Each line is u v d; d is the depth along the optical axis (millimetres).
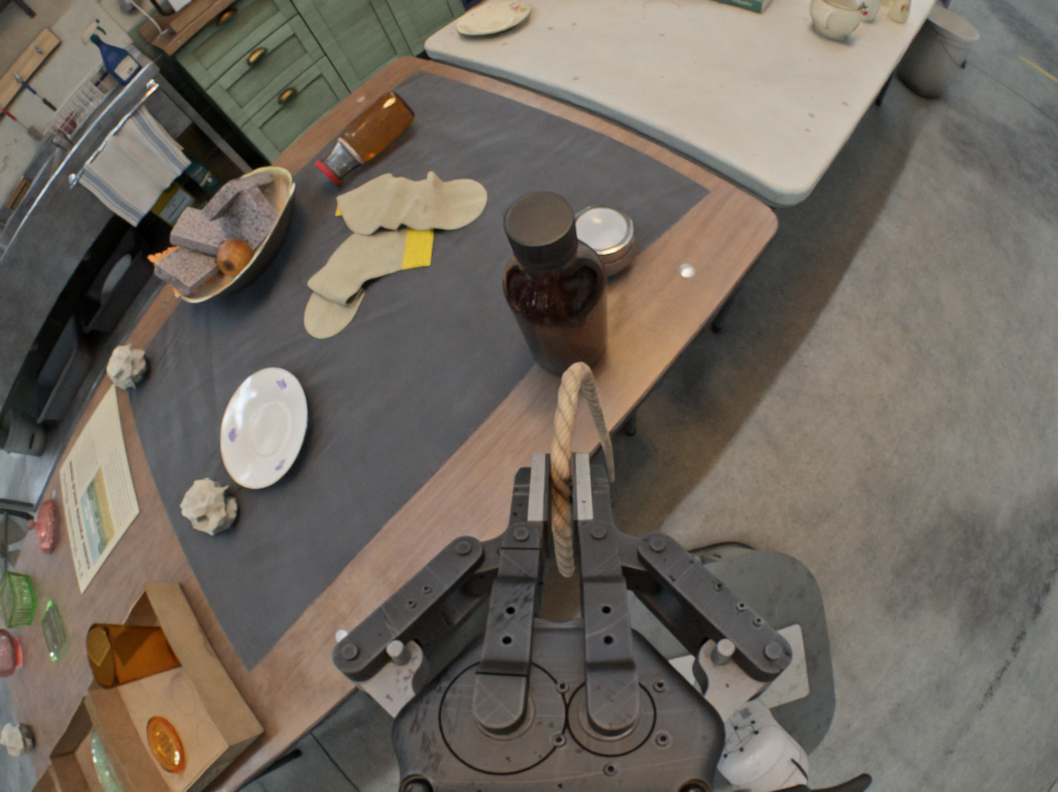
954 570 767
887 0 474
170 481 496
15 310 1010
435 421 428
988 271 948
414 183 535
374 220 524
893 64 443
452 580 123
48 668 472
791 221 1176
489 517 388
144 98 963
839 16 427
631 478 1076
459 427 420
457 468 409
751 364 1085
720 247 415
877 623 799
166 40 1009
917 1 481
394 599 119
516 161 511
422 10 1585
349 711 1034
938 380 924
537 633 107
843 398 994
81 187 1011
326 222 559
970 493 810
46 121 1021
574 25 598
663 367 393
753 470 1007
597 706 82
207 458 489
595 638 99
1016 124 1037
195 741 370
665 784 69
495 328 443
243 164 1517
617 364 404
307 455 451
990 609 691
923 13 467
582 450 388
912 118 1178
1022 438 788
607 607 107
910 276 1027
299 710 365
